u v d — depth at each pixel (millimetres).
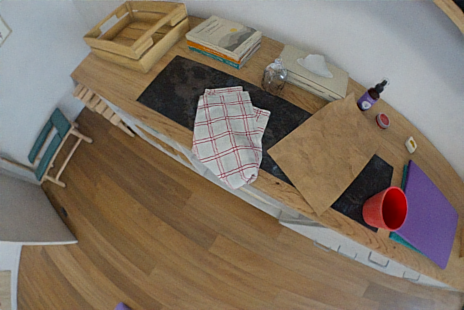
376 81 500
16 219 666
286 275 1133
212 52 540
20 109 866
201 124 477
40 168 1007
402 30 287
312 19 458
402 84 428
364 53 446
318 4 398
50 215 1121
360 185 431
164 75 547
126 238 1217
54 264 1083
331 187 432
